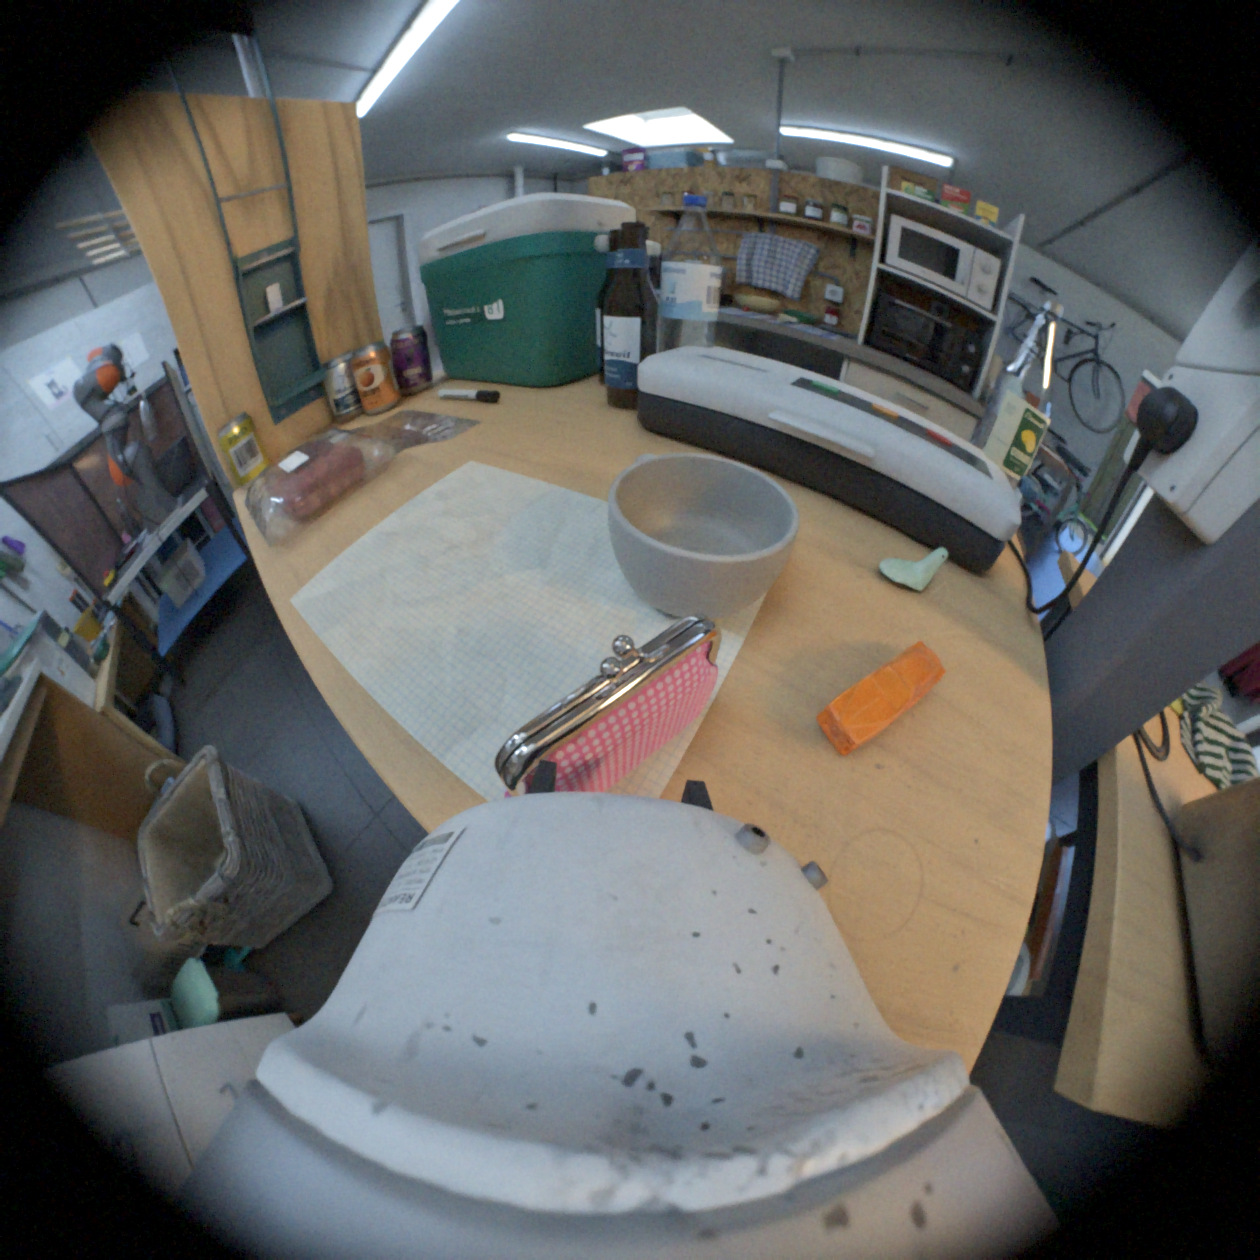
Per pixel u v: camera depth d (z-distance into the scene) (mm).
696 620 117
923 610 226
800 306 1412
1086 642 159
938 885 119
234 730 991
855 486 277
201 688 1079
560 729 94
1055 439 1666
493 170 1812
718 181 1019
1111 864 83
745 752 169
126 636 816
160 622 1036
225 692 1089
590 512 278
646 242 376
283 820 733
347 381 420
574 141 1386
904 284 984
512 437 367
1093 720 144
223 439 284
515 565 242
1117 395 870
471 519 275
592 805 52
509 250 306
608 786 138
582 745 102
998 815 134
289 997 435
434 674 191
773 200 989
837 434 252
